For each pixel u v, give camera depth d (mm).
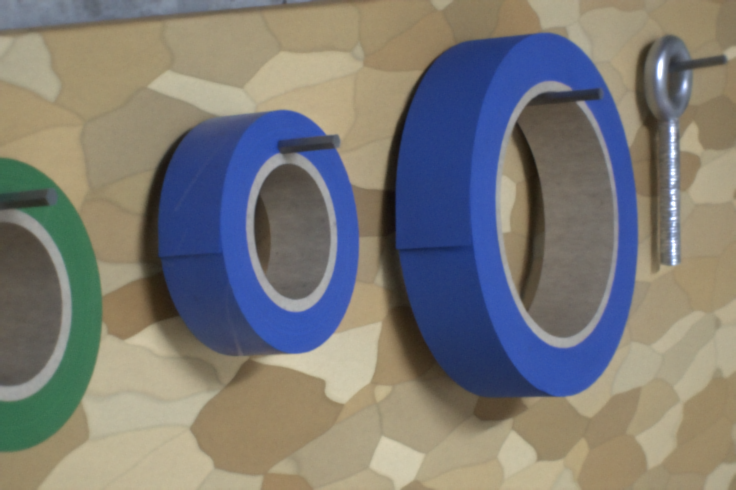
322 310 557
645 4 790
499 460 710
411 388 658
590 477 771
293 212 568
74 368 472
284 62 590
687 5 823
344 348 624
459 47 661
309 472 611
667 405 826
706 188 848
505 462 714
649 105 784
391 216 643
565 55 674
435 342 640
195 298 531
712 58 780
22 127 498
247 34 574
